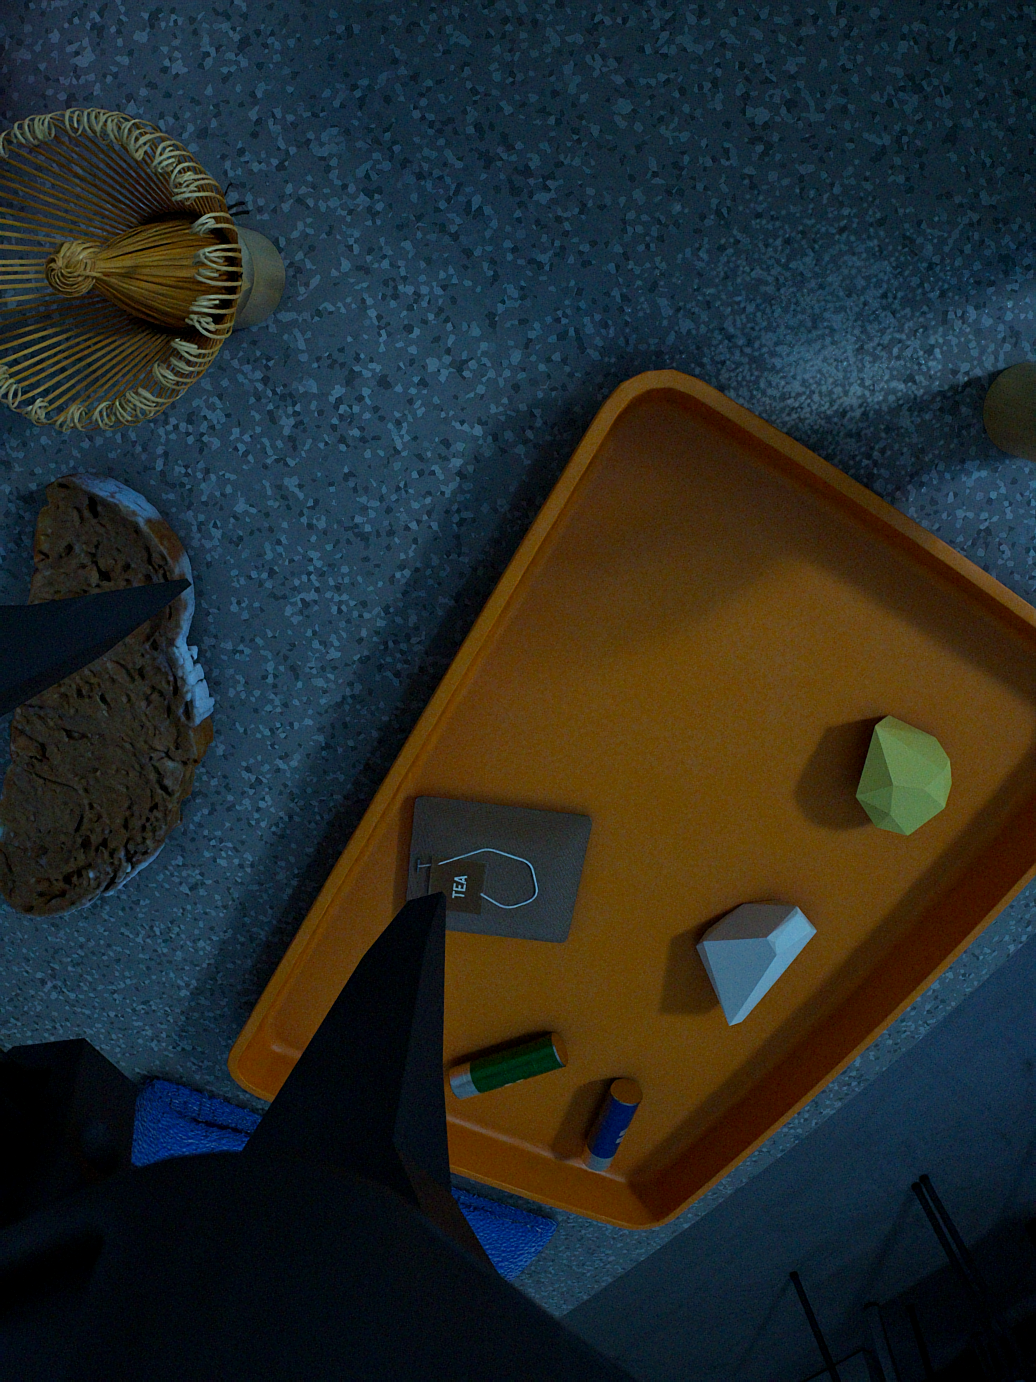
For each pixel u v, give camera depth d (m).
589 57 0.206
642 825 0.299
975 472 0.247
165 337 0.196
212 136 0.217
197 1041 0.358
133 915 0.329
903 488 0.250
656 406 0.241
